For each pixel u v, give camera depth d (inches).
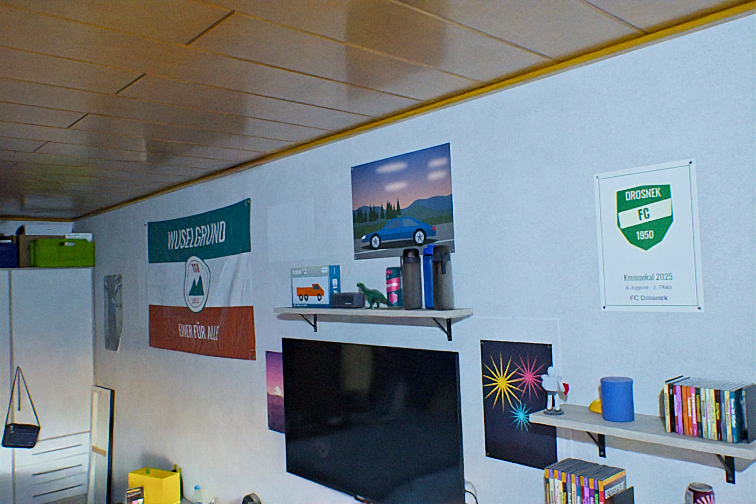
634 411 71.56
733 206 63.68
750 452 55.57
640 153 70.87
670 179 68.32
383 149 103.26
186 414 159.78
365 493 100.40
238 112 93.73
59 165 128.46
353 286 109.28
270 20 61.53
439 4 59.07
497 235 85.94
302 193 120.72
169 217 166.93
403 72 78.39
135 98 85.02
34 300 200.40
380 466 97.66
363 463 100.73
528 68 78.80
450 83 83.70
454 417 86.16
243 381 138.04
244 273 136.41
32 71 72.65
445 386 87.37
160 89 81.23
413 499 92.23
